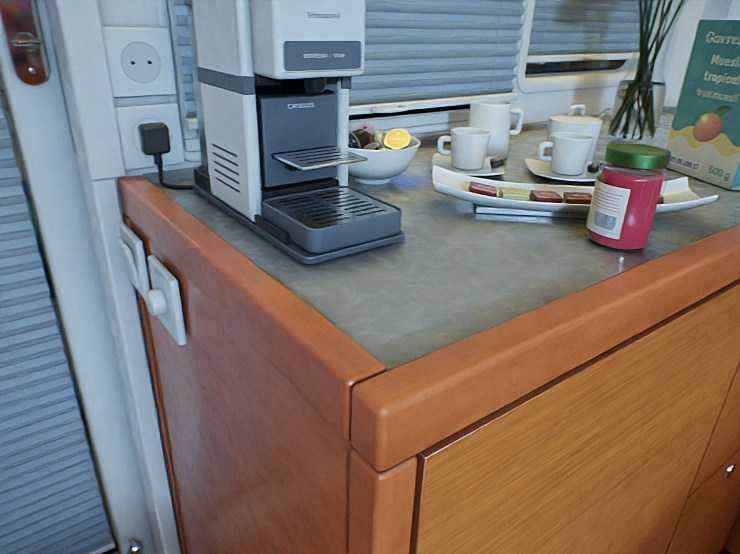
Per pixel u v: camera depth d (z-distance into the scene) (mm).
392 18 892
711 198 641
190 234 563
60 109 768
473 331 433
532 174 876
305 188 627
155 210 631
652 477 700
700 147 864
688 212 720
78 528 1071
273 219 573
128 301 812
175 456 904
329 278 513
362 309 460
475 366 365
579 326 427
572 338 427
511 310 466
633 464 634
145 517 1117
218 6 543
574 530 596
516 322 417
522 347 390
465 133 890
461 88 1037
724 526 1156
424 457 365
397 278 516
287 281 505
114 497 1055
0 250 814
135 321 830
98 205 739
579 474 543
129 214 735
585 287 509
